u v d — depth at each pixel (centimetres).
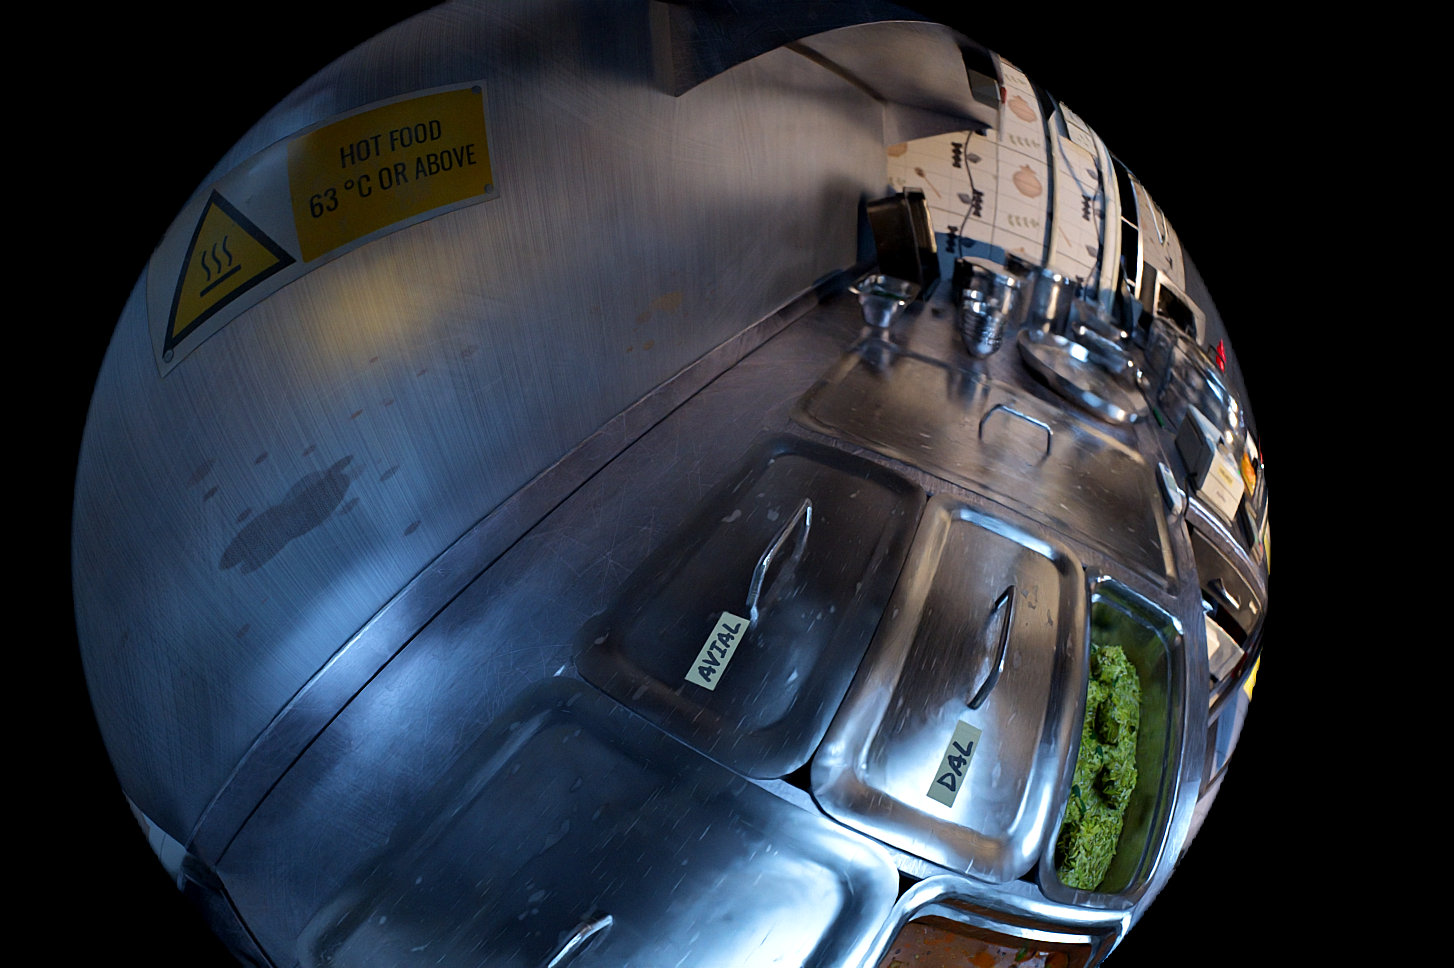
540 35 17.1
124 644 12.3
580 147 27.2
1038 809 21.1
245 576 20.8
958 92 39.0
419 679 31.7
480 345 30.0
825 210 67.2
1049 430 45.0
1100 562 34.6
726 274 51.6
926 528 38.4
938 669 29.8
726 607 34.8
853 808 23.8
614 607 34.9
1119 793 22.2
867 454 46.6
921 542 37.4
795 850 22.8
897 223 75.1
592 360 40.2
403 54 11.2
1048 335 68.3
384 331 23.5
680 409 53.8
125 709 11.8
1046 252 78.8
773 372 59.4
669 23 23.0
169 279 8.9
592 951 19.3
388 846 22.5
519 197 26.1
